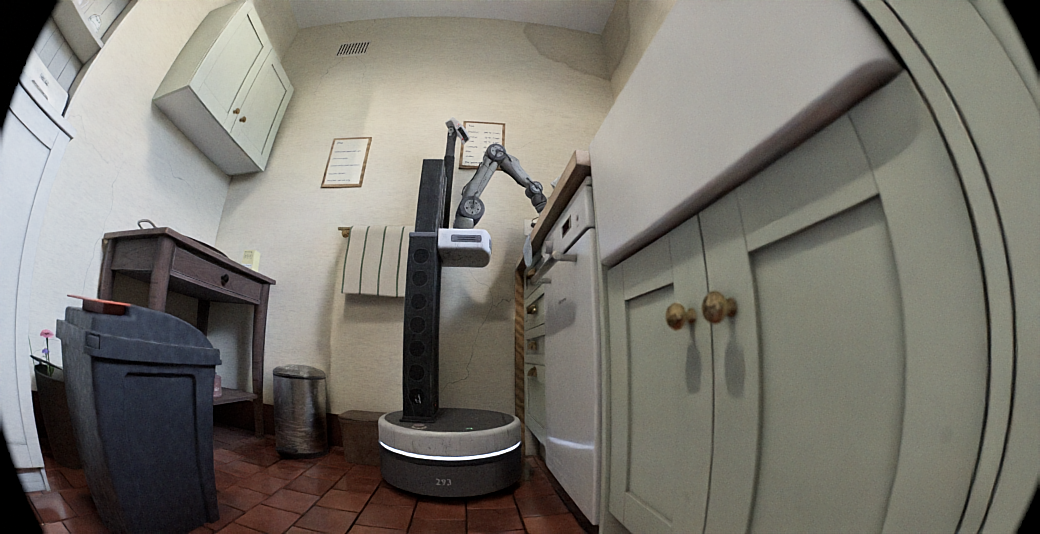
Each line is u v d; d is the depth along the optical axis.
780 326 0.258
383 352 1.483
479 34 1.992
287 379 1.117
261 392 1.234
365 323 1.495
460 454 0.915
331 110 1.687
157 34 0.527
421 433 0.918
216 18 0.799
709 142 0.314
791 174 0.234
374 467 1.139
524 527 0.768
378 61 1.814
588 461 0.644
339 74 1.748
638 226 0.485
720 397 0.323
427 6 1.875
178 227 1.065
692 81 0.327
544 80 1.977
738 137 0.269
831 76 0.151
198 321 1.194
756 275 0.294
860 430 0.154
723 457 0.301
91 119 0.340
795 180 0.231
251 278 1.217
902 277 0.131
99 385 0.204
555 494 0.989
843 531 0.134
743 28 0.227
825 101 0.167
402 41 1.880
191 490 0.395
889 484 0.111
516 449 1.060
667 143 0.396
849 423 0.167
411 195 1.664
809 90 0.176
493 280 1.647
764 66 0.216
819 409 0.200
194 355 0.483
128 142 0.606
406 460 0.902
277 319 1.408
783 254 0.258
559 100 1.957
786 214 0.245
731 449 0.291
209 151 1.175
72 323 0.191
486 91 1.882
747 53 0.232
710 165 0.316
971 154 0.059
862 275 0.172
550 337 1.022
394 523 0.713
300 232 1.518
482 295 1.623
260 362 1.254
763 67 0.218
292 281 1.462
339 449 1.294
